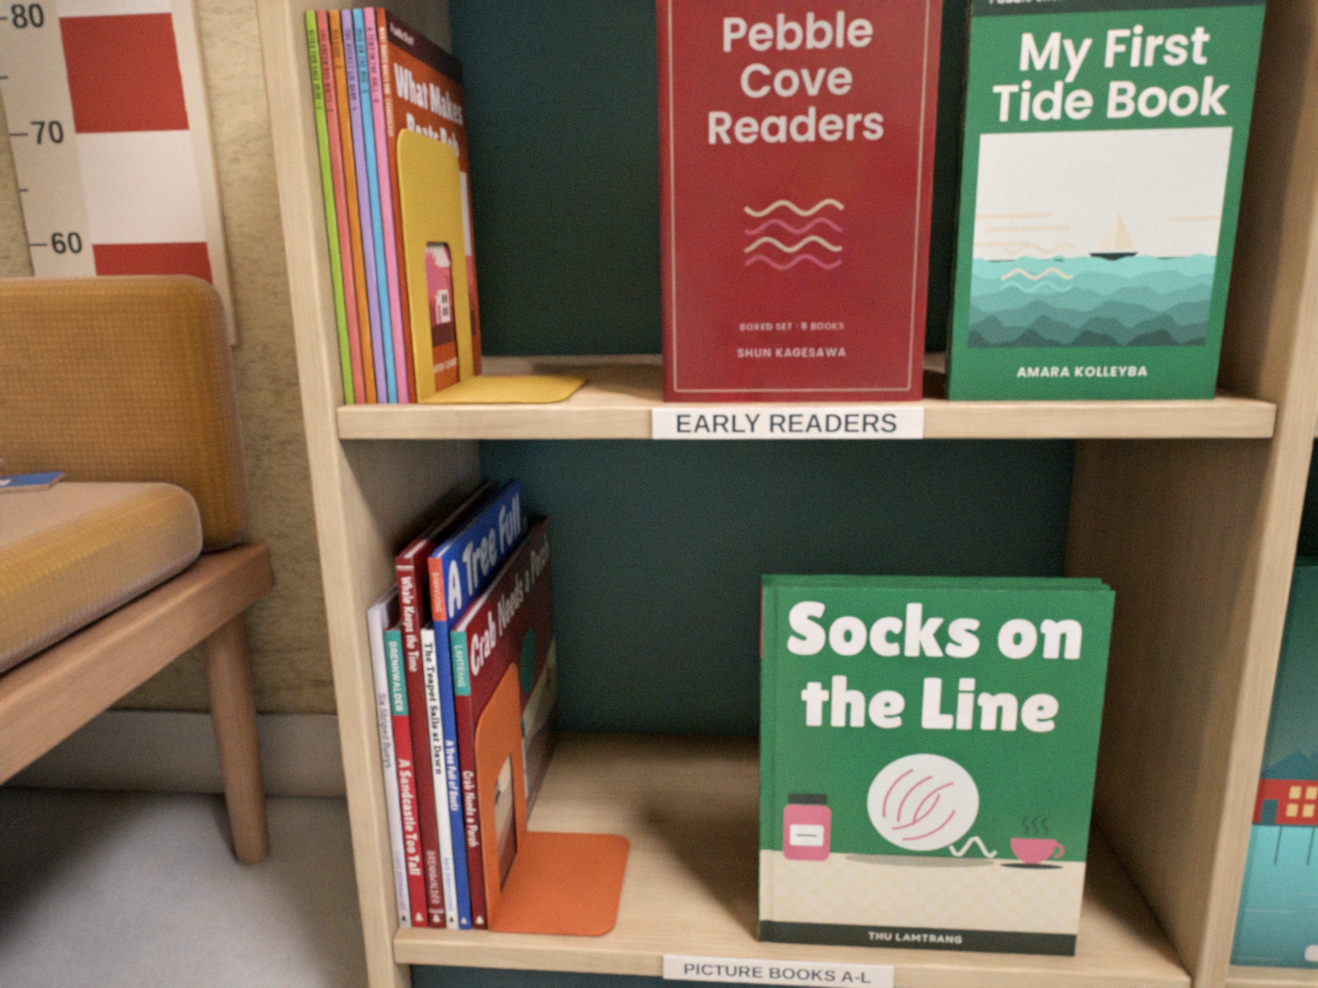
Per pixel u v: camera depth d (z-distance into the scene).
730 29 0.510
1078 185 0.516
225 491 0.824
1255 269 0.546
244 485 0.848
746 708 0.933
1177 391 0.539
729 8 0.507
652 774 0.873
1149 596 0.686
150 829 0.971
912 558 0.880
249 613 0.980
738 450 0.868
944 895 0.635
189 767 1.027
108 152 0.864
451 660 0.630
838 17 0.504
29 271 0.907
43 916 0.844
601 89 0.799
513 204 0.830
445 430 0.567
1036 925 0.635
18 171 0.876
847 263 0.535
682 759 0.899
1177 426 0.530
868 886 0.638
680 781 0.861
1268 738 0.587
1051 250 0.525
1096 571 0.788
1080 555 0.825
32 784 1.050
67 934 0.820
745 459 0.870
